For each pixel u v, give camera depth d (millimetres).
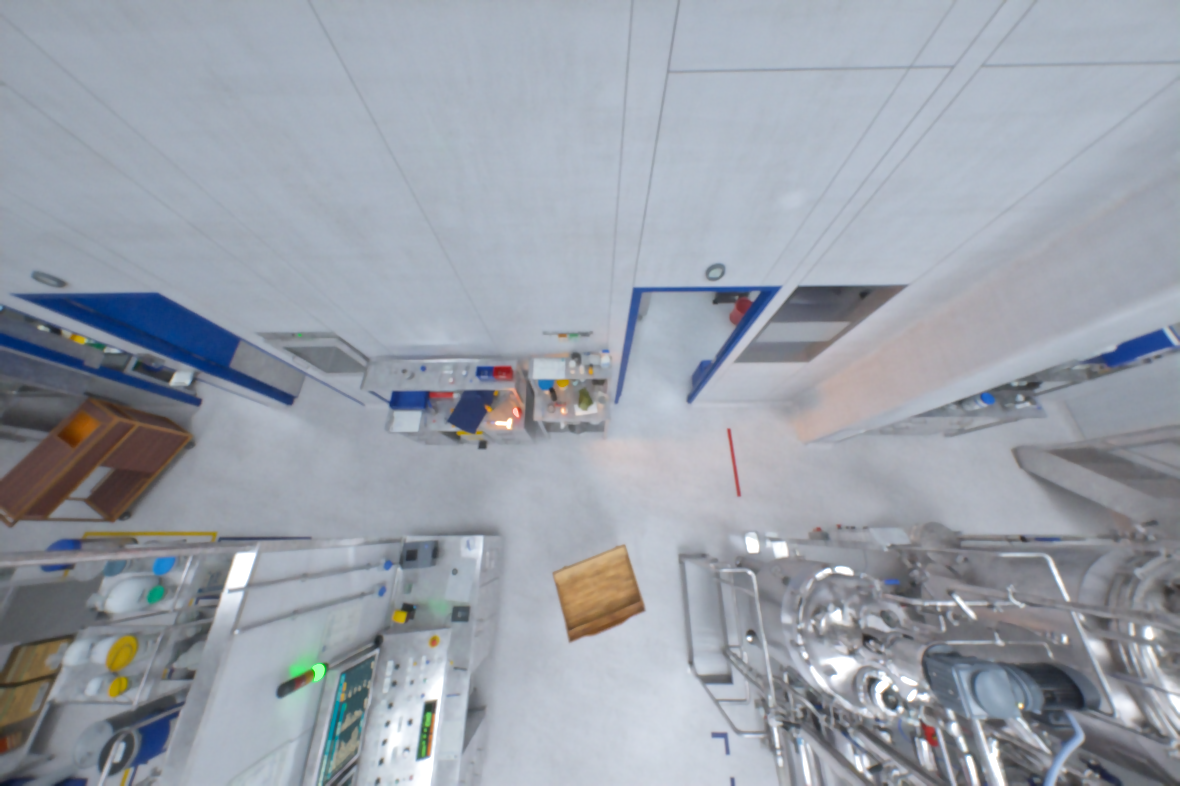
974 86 1171
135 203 1589
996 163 1418
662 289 2162
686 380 4263
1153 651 1534
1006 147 1359
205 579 3065
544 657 3235
